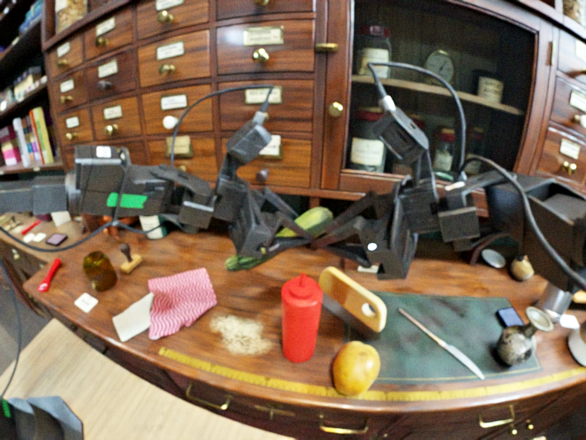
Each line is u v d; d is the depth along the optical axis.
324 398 0.330
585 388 0.283
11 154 0.849
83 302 0.459
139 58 0.404
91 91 0.457
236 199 0.289
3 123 0.840
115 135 0.511
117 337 0.398
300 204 0.759
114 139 0.518
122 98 0.469
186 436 0.270
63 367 0.317
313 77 0.384
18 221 0.845
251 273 0.592
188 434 0.273
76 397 0.275
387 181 0.452
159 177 0.245
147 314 0.442
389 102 0.186
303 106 0.414
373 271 0.579
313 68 0.376
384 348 0.406
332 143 0.438
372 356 0.328
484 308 0.459
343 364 0.326
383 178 0.452
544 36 0.220
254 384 0.351
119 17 0.354
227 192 0.281
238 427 0.294
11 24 0.457
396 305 0.496
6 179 0.952
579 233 0.082
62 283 0.503
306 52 0.363
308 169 0.473
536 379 0.274
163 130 0.485
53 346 0.350
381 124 0.186
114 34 0.376
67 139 0.510
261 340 0.429
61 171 0.914
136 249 0.660
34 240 0.734
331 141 0.437
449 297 0.503
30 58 0.613
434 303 0.492
